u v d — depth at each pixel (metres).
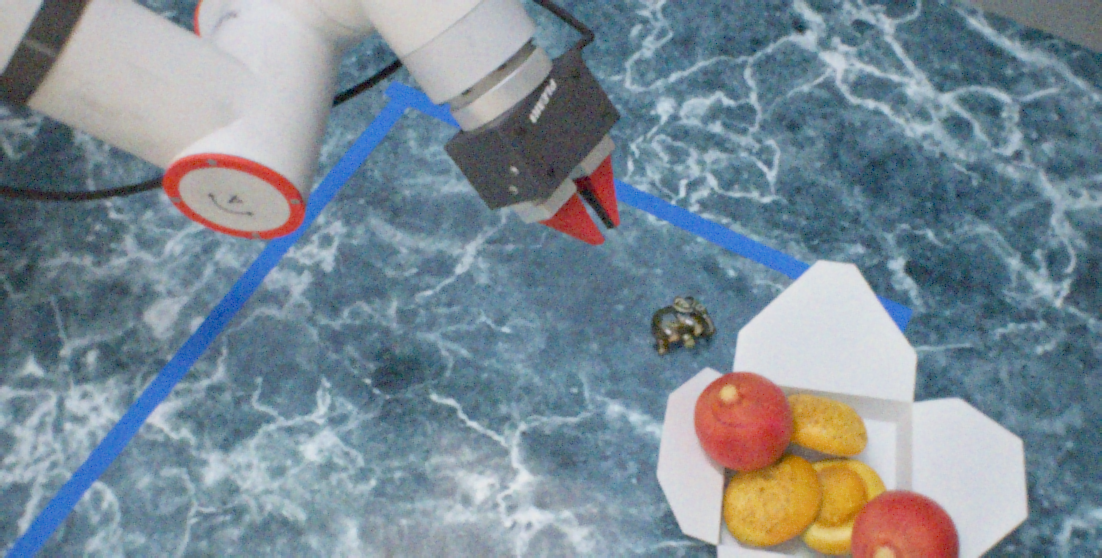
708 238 0.924
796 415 0.773
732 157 0.968
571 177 0.692
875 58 1.026
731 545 0.789
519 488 0.813
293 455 0.828
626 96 1.005
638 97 1.005
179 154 0.584
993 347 0.869
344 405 0.849
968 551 0.732
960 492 0.755
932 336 0.875
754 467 0.745
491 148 0.633
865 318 0.817
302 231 0.932
